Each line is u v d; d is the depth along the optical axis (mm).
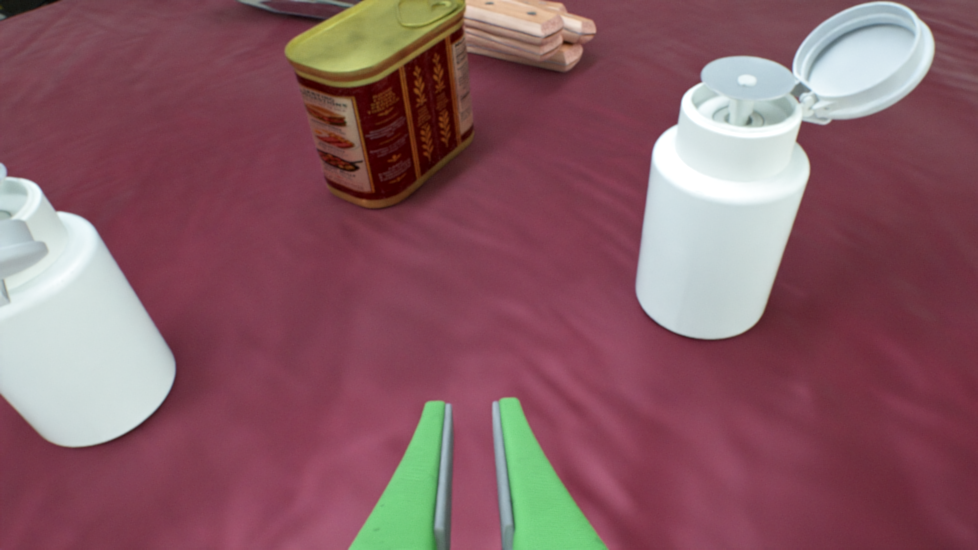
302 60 318
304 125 430
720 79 229
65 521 238
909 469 233
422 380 274
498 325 294
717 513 226
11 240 176
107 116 454
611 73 456
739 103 229
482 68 473
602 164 378
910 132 384
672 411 256
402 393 270
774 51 465
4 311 210
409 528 77
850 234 323
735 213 232
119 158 414
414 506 82
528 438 100
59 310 220
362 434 257
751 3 527
